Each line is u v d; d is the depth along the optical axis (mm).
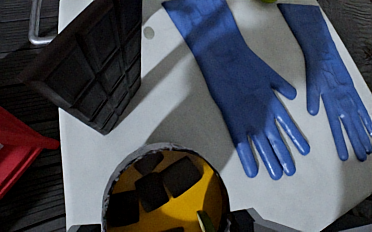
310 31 356
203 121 241
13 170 438
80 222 164
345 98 300
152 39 276
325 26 371
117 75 142
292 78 303
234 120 242
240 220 98
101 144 201
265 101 264
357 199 236
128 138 211
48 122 628
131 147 208
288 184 226
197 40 283
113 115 186
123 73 151
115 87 153
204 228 95
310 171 240
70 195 172
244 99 260
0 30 725
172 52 275
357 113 293
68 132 198
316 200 224
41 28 775
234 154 230
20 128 483
